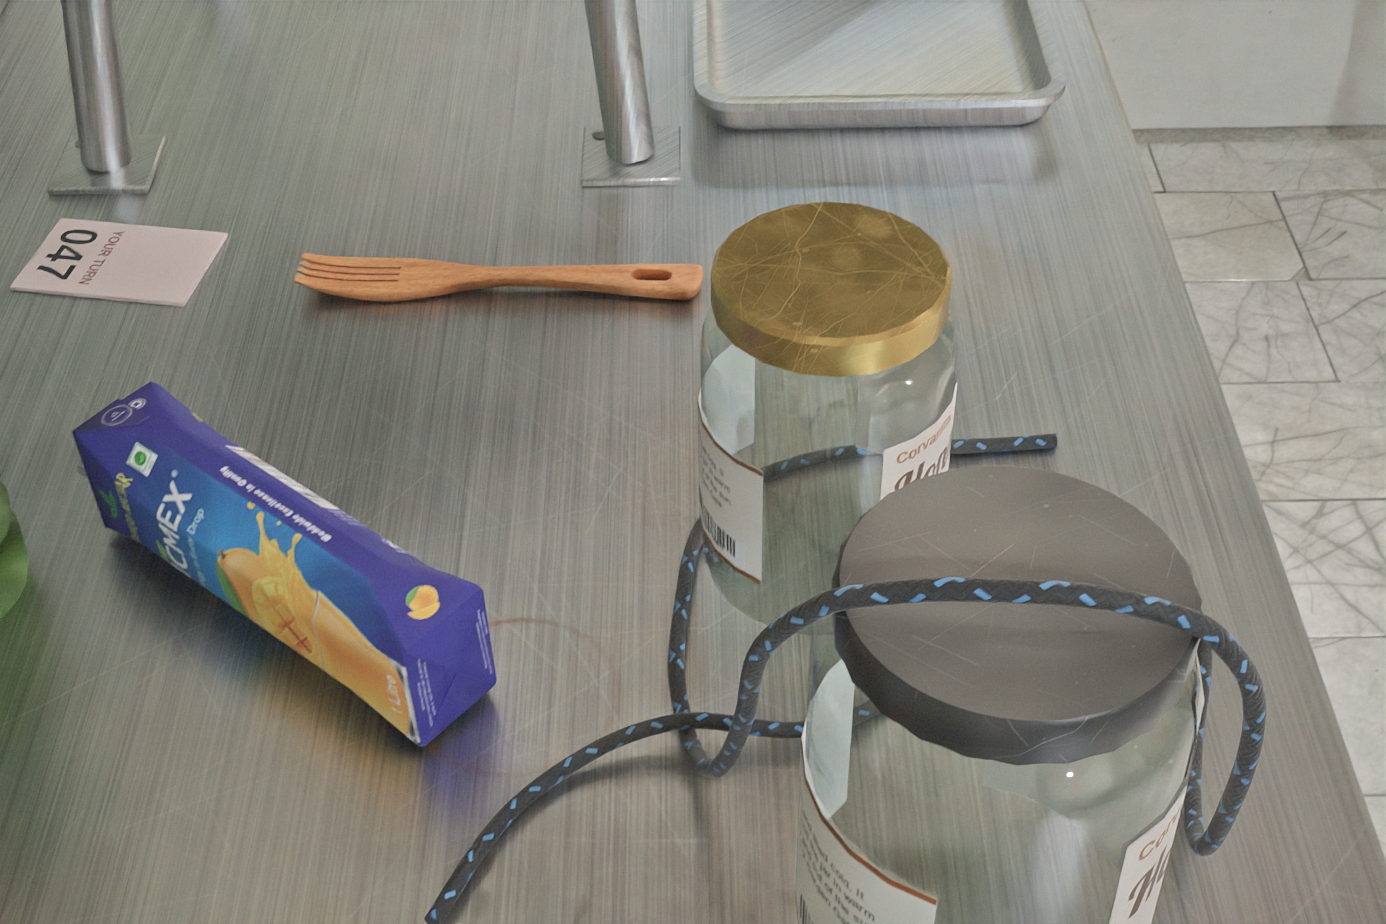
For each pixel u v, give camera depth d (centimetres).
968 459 67.0
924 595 39.7
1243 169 221.7
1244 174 220.9
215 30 91.5
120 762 57.1
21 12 93.1
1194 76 223.7
